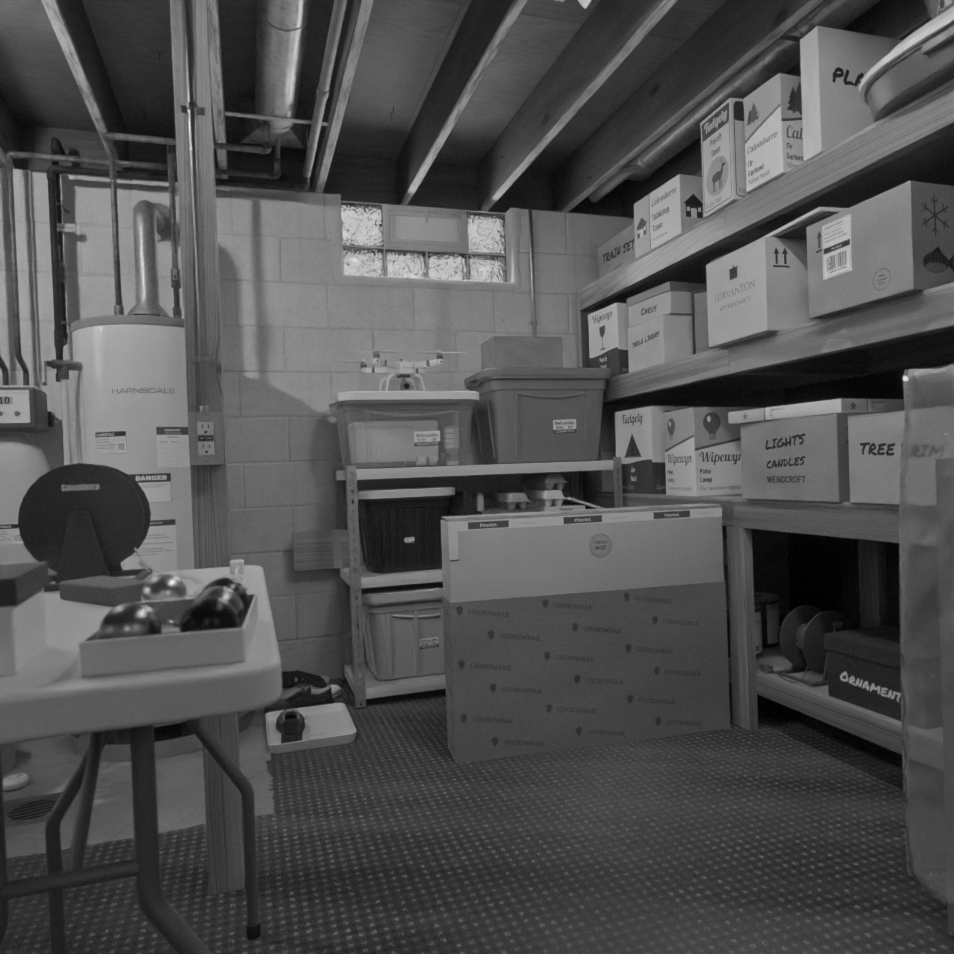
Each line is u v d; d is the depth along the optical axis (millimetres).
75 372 2510
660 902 1509
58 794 2158
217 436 1549
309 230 3221
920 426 1763
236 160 3240
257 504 3158
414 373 3027
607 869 1639
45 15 2304
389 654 2911
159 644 719
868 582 2658
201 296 1566
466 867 1669
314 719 2711
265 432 3167
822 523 2099
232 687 706
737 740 2366
